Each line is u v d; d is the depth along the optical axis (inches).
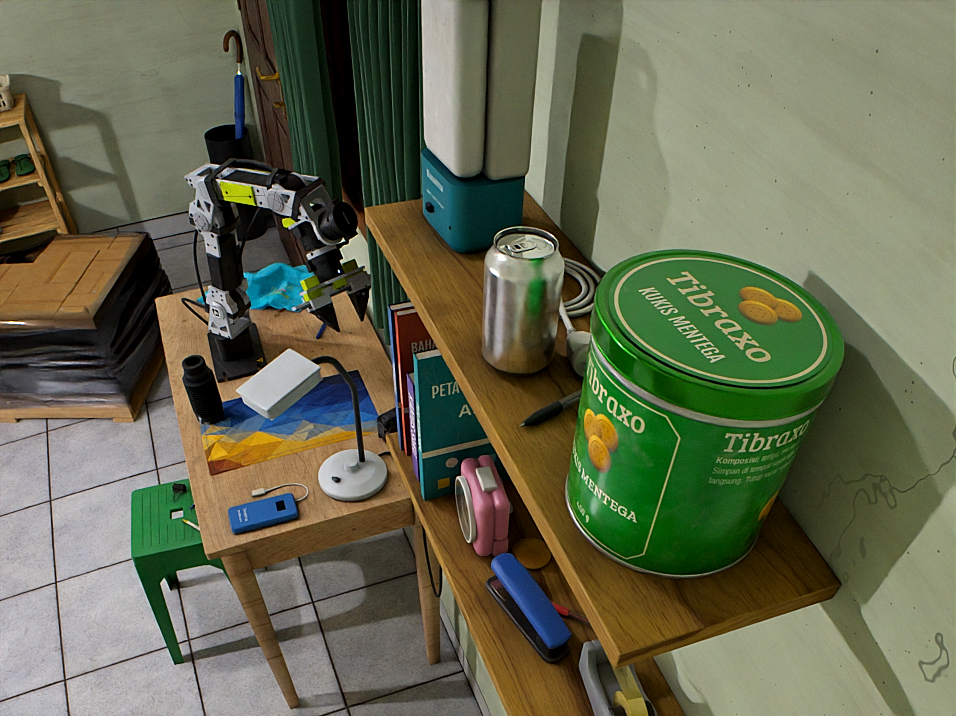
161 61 103.27
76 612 86.86
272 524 57.86
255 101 109.72
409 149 34.38
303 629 87.87
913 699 20.54
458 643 84.44
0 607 86.46
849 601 21.90
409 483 40.93
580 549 21.64
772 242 19.47
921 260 15.28
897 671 20.83
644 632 20.41
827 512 21.51
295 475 60.71
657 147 22.48
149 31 98.95
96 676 82.92
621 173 24.93
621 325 16.39
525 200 31.67
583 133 26.17
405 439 40.86
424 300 27.17
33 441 100.48
